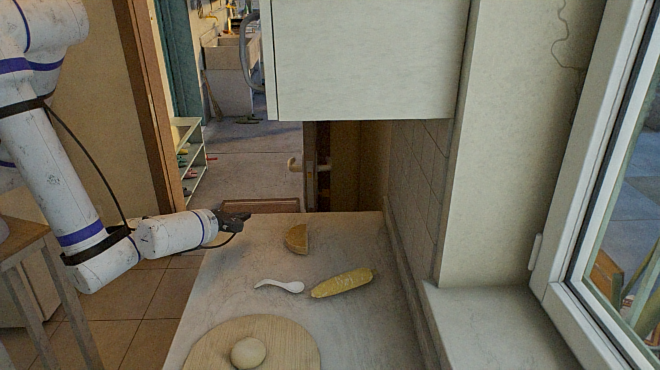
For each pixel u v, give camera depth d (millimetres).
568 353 742
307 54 702
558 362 726
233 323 1029
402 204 1217
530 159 760
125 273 2613
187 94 4760
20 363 2031
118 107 2298
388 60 711
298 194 3484
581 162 670
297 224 1444
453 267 870
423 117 759
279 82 722
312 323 1049
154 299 2410
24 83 897
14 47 878
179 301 2394
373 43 697
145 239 1017
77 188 970
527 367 718
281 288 1162
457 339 771
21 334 2189
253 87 753
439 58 712
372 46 699
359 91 734
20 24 883
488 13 643
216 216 1189
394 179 1336
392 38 694
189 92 4750
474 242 842
